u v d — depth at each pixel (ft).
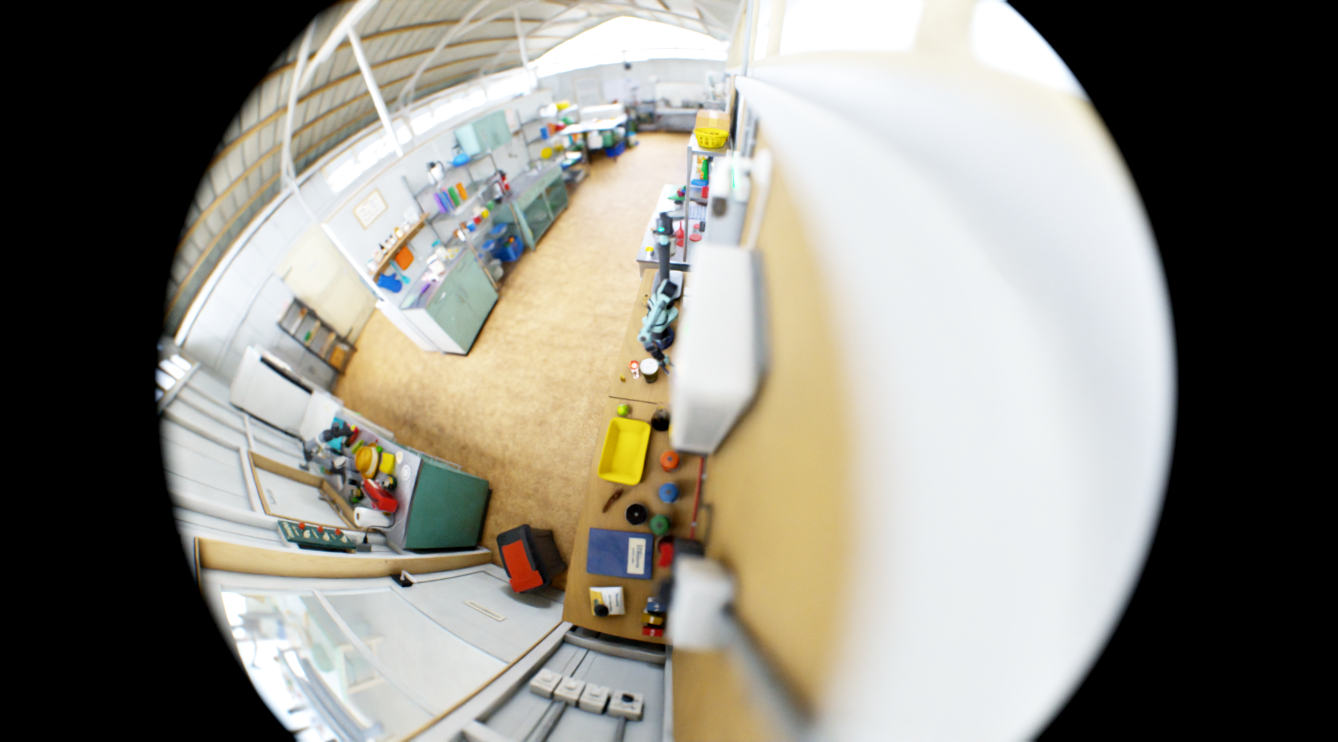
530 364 8.232
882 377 0.230
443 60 4.775
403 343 8.887
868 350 0.270
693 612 0.927
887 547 0.176
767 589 0.687
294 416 3.826
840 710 0.183
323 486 3.170
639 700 1.671
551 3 4.534
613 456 4.102
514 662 1.765
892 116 0.289
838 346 0.574
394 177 3.971
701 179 4.844
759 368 1.167
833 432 0.553
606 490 3.898
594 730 1.157
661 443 4.223
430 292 6.077
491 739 0.593
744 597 0.858
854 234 0.282
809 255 0.770
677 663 1.920
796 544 0.603
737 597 0.936
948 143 0.180
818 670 0.300
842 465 0.490
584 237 11.242
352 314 8.648
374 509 3.237
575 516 6.268
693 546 2.113
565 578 5.544
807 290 0.786
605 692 1.721
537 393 7.778
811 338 0.738
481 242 8.975
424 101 6.745
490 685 1.236
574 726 1.150
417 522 3.663
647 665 2.629
